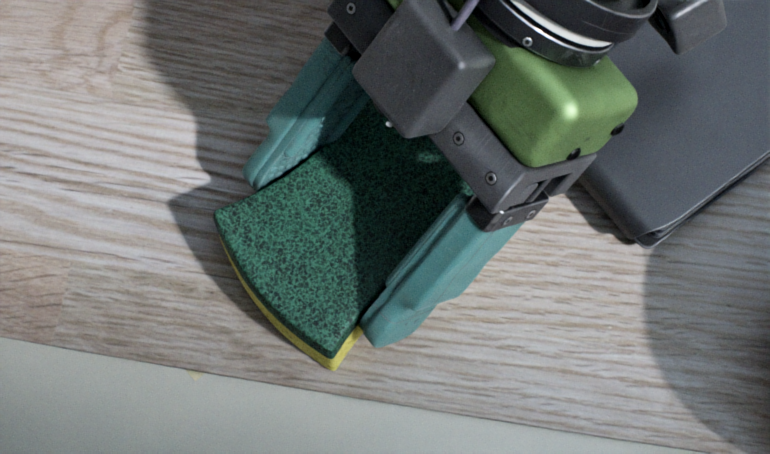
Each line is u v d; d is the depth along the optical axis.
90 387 0.661
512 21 0.559
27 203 0.683
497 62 0.570
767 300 0.667
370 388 0.656
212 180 0.686
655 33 0.685
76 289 0.671
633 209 0.658
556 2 0.549
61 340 0.664
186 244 0.677
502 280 0.671
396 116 0.572
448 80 0.558
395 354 0.661
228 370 0.659
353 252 0.646
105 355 0.664
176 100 0.698
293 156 0.648
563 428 0.650
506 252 0.675
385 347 0.662
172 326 0.665
